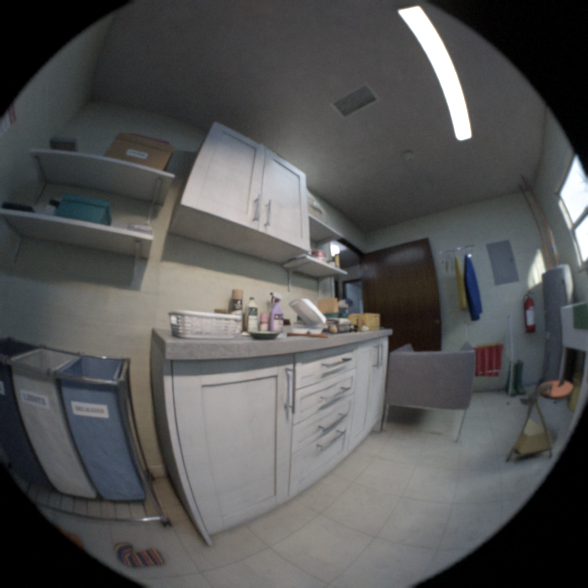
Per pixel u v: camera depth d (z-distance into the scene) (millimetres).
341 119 967
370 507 386
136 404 626
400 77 461
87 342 529
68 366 314
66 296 479
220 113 927
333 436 704
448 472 386
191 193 677
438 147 923
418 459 629
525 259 823
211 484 318
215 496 307
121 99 506
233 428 423
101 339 583
